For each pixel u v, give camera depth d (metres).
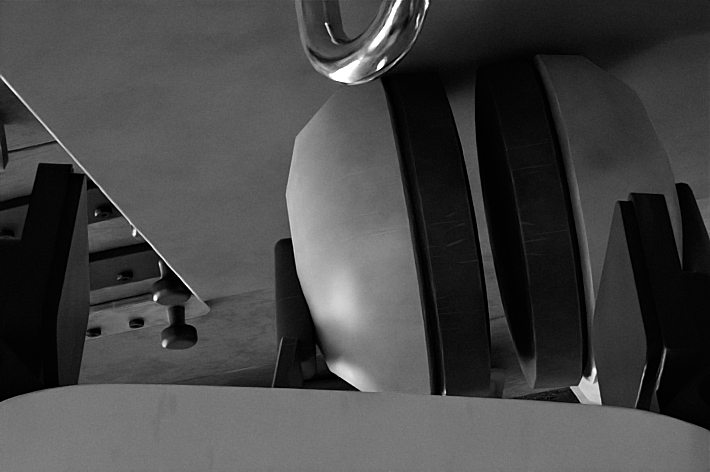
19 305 0.254
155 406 0.222
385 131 0.478
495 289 1.273
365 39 0.373
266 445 0.218
